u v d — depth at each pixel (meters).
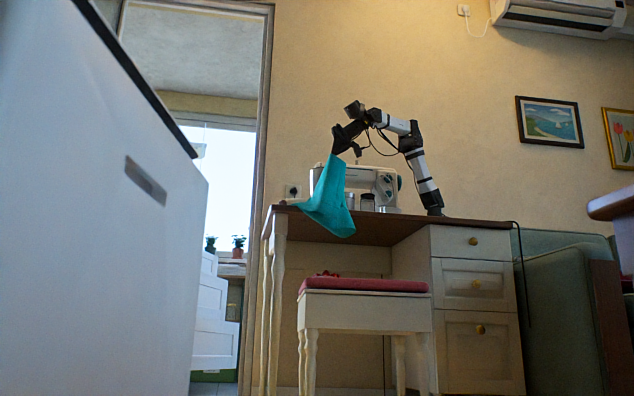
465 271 1.916
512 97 2.883
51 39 0.310
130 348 0.432
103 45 0.378
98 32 0.381
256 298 2.298
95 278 0.369
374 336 2.312
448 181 2.637
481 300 1.883
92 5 0.362
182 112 4.711
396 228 2.043
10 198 0.273
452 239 1.943
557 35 3.093
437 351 1.793
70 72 0.332
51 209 0.312
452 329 1.833
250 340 2.234
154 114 0.483
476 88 2.861
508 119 2.829
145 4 2.863
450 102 2.800
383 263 2.359
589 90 2.995
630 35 3.129
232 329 3.192
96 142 0.369
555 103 2.904
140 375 0.455
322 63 2.741
